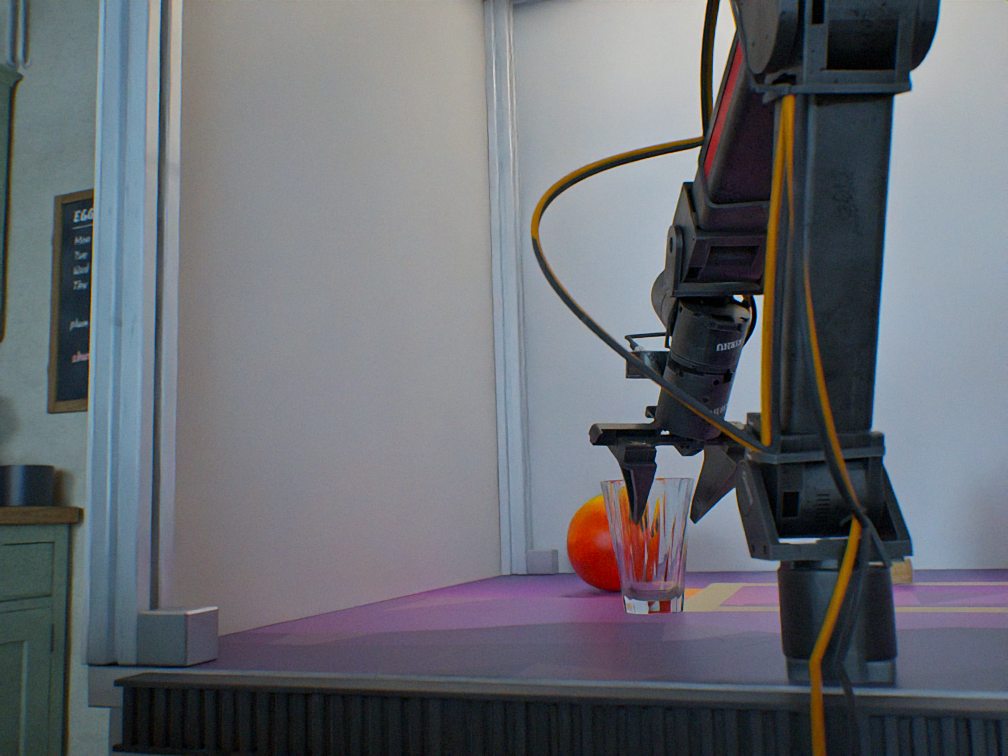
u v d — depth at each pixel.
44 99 2.610
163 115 0.720
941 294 1.319
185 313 0.782
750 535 0.554
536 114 1.557
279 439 0.900
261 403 0.876
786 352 0.531
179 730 0.588
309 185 0.988
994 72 1.330
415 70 1.277
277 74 0.946
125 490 0.660
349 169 1.076
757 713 0.477
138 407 0.665
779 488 0.534
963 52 1.346
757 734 0.476
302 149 0.981
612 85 1.518
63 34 2.613
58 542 2.341
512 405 1.468
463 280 1.387
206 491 0.791
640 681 0.529
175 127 0.725
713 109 0.660
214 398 0.810
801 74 0.493
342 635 0.773
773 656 0.598
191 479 0.774
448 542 1.262
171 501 0.688
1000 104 1.322
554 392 1.490
